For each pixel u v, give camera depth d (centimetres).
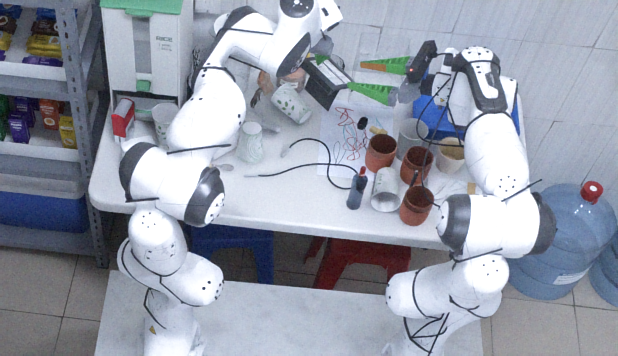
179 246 170.1
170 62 222.4
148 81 229.5
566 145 273.2
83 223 295.4
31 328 291.0
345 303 226.3
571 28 234.3
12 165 262.2
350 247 255.0
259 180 232.4
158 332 207.2
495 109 164.5
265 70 176.1
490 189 157.7
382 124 243.9
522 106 261.4
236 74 253.8
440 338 195.7
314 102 248.2
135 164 159.8
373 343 220.0
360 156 237.4
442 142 232.5
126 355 217.2
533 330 293.4
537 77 250.8
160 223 162.9
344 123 243.9
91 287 300.1
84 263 305.4
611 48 238.3
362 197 229.8
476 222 154.4
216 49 169.0
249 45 173.4
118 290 227.4
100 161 235.2
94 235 286.8
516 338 291.7
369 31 244.4
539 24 234.6
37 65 228.2
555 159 279.4
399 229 224.4
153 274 178.6
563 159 278.9
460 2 231.8
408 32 242.9
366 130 242.6
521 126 244.4
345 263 257.9
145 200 161.0
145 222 162.8
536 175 287.3
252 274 304.0
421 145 240.0
